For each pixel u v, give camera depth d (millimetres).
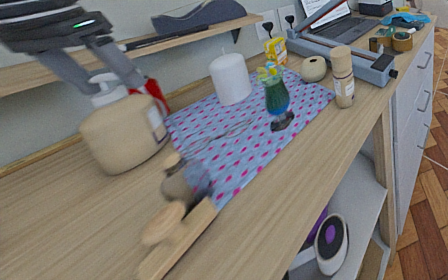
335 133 347
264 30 708
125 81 280
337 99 405
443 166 965
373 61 502
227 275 191
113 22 410
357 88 470
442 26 2932
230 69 418
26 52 237
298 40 674
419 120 833
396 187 623
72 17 238
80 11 247
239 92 438
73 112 376
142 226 232
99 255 210
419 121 835
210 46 569
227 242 214
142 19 447
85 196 267
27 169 311
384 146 503
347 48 400
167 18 427
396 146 570
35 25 215
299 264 410
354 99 421
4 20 202
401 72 534
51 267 203
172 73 499
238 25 512
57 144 350
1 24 203
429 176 923
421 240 712
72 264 204
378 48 624
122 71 272
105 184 282
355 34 791
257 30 685
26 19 210
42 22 218
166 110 404
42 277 196
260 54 690
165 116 400
